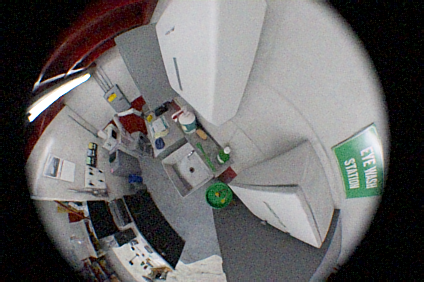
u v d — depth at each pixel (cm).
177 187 87.8
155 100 51.1
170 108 133.6
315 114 5.7
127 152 140.3
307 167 6.4
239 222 35.4
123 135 98.5
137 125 170.8
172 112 128.7
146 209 94.8
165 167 97.2
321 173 5.0
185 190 102.4
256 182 18.8
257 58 9.5
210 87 11.8
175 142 104.8
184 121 54.4
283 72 7.4
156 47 21.0
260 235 15.9
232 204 68.2
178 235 100.4
